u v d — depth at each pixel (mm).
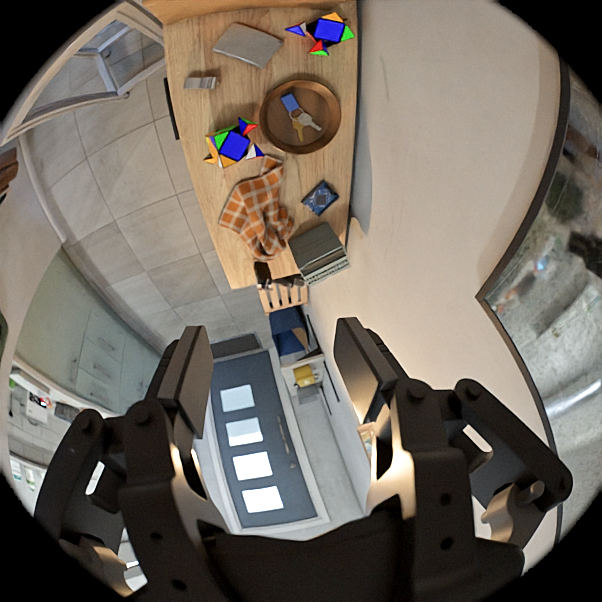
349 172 426
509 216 149
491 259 190
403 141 262
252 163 357
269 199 395
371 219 444
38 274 536
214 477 1656
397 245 380
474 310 234
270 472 1766
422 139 225
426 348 359
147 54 327
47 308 619
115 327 1329
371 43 183
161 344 1960
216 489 1569
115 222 937
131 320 1571
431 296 320
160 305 1570
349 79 260
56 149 388
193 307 1719
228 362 2534
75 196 671
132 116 561
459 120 153
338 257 485
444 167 213
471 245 216
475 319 234
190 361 58
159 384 52
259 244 484
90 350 963
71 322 827
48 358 554
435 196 250
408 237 341
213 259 1431
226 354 2462
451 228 241
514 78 52
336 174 423
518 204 133
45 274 617
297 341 2196
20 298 381
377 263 473
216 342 2207
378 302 516
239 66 203
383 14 109
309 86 256
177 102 217
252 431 2045
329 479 1685
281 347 2162
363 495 1229
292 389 1811
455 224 232
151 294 1453
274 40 171
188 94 214
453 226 236
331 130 330
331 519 1392
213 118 266
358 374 68
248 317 2049
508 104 82
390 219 376
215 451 1832
